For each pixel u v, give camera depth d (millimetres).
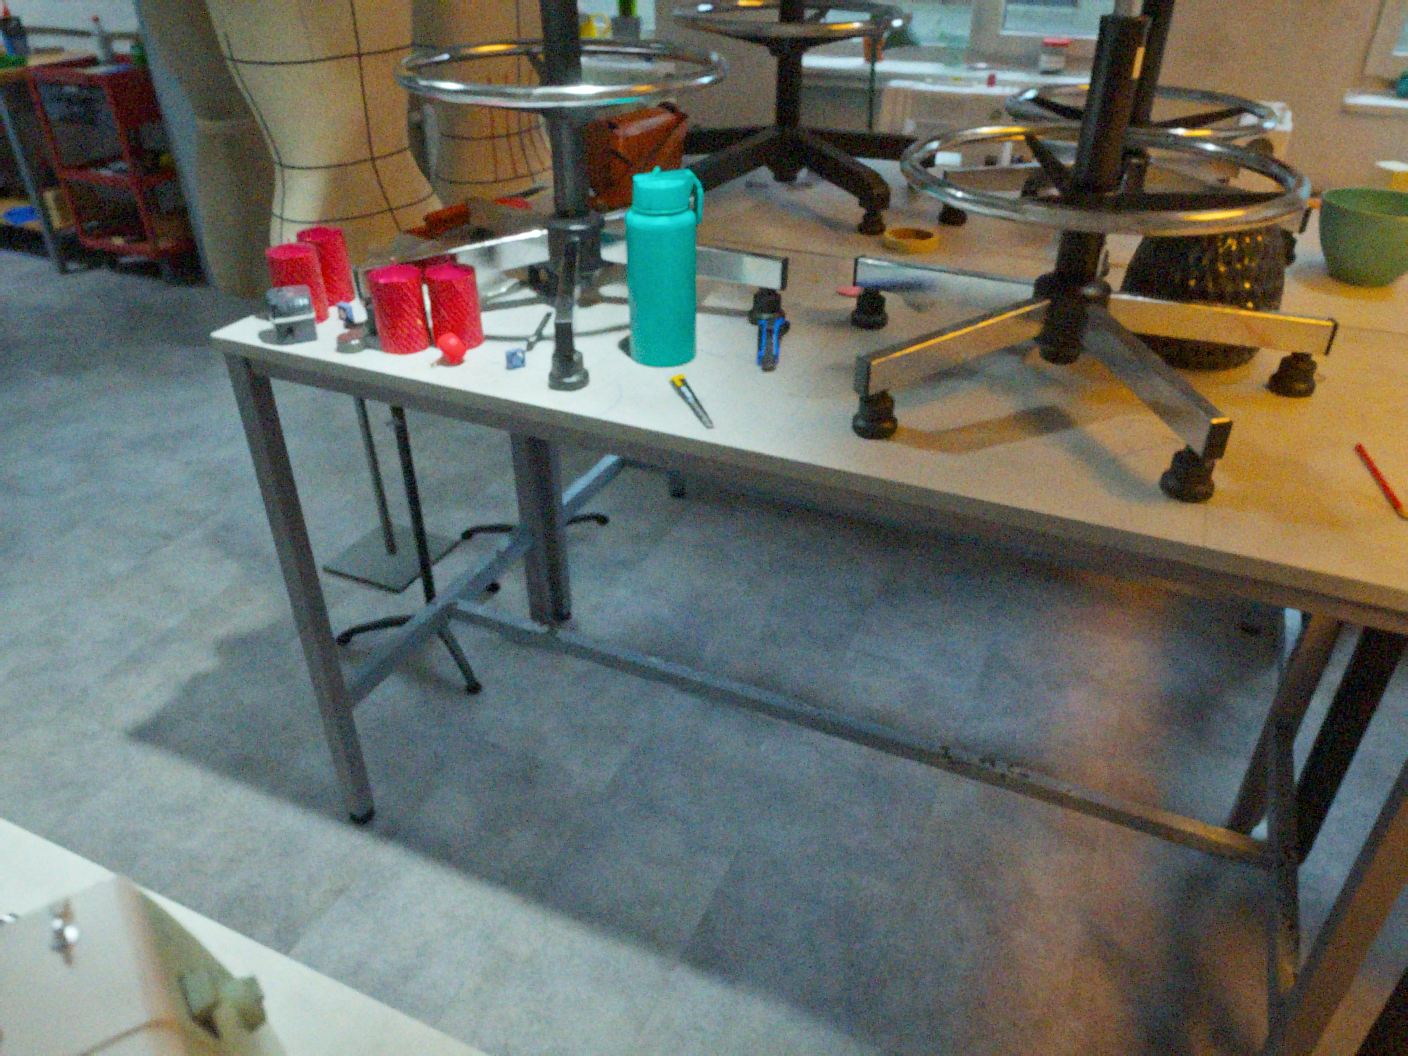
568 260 1393
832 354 1401
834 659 2406
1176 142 1305
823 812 2014
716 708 2265
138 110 4281
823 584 2660
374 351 1411
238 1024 670
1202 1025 1642
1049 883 1873
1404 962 1736
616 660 1944
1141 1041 1619
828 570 2714
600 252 1499
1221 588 1029
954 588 2645
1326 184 3043
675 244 1277
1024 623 2521
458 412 1353
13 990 576
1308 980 1216
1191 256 1287
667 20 3626
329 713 1837
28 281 4637
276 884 1872
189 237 4657
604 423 1240
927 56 3514
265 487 1593
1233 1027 1639
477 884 1872
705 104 3717
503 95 1203
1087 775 2097
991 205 1056
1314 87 2941
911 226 1908
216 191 2123
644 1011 1663
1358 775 2096
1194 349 1327
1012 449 1169
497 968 1728
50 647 2446
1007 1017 1653
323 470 3170
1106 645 2449
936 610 2566
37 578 2686
